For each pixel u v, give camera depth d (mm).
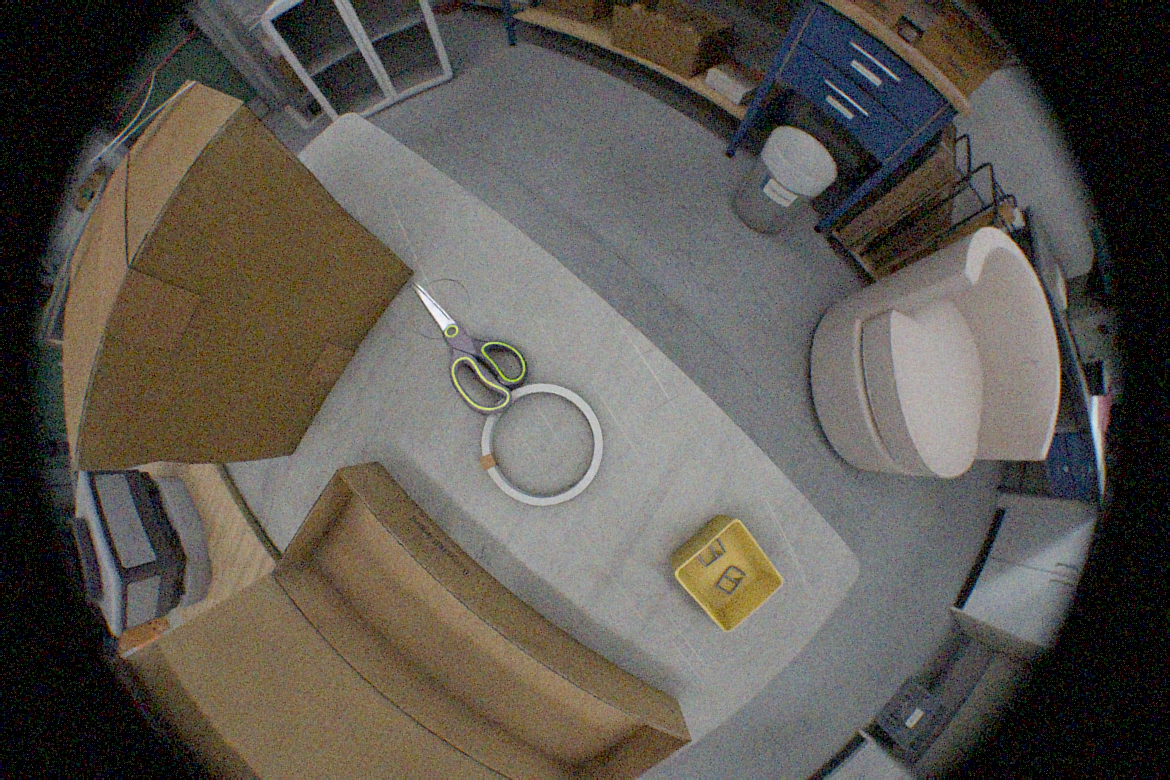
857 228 976
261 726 98
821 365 996
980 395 599
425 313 333
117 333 75
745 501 302
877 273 1073
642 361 324
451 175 1248
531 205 1214
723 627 245
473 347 309
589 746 250
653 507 303
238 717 89
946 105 372
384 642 266
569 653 249
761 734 851
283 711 123
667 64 1074
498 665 271
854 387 825
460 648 274
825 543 291
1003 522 850
